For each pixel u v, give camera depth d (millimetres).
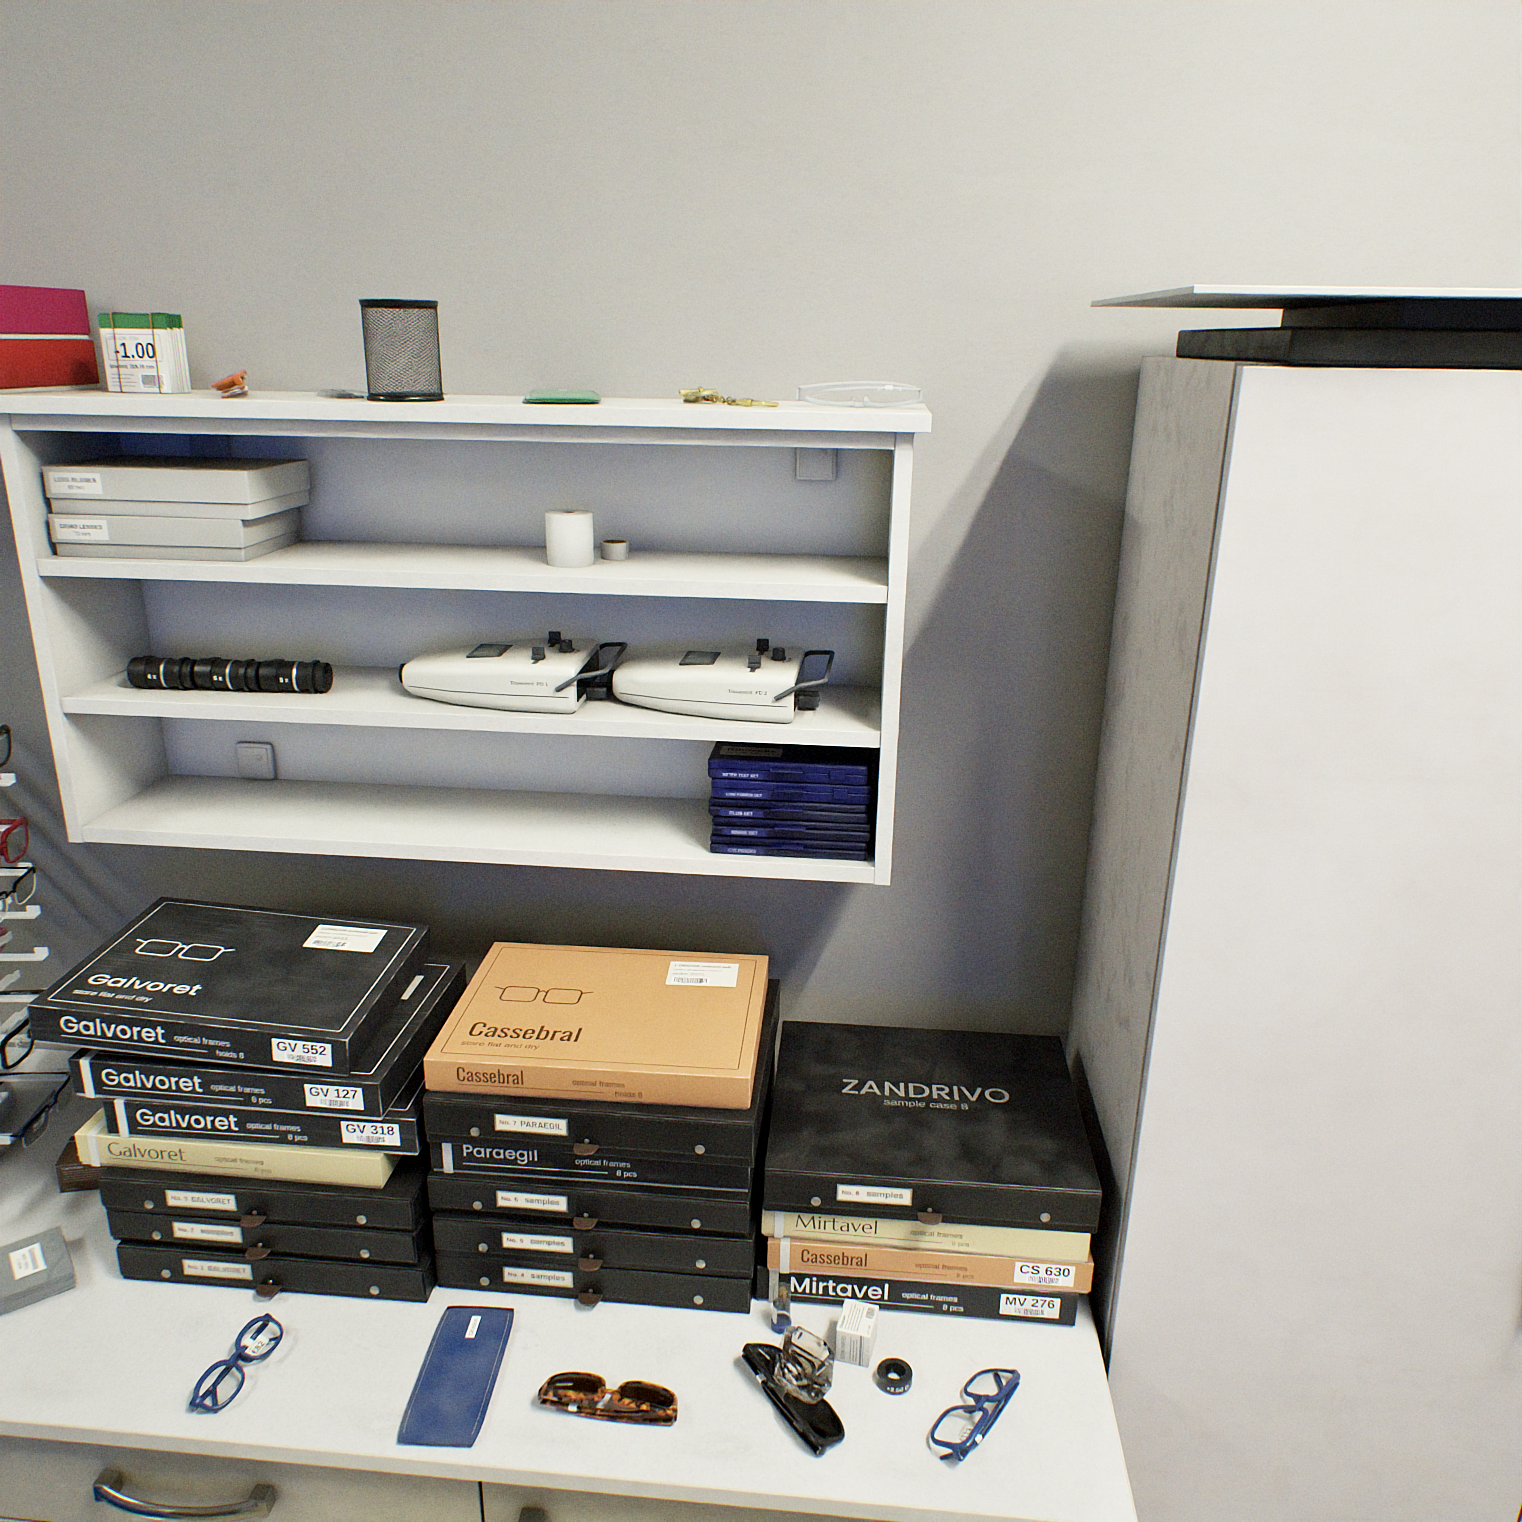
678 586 1309
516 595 1527
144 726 1590
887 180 1345
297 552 1437
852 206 1356
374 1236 1325
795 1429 1195
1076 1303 1317
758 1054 1376
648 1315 1339
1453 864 1103
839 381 1416
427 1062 1286
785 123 1337
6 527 1569
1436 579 1027
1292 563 1034
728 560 1426
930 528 1459
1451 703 1058
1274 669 1063
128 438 1511
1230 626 1055
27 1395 1227
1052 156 1322
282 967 1401
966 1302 1331
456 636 1551
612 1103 1284
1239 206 1320
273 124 1387
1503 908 1111
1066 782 1542
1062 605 1472
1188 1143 1219
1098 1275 1378
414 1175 1347
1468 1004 1144
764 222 1370
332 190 1403
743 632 1514
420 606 1543
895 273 1374
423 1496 1212
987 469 1431
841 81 1319
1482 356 969
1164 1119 1213
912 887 1607
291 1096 1298
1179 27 1273
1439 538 1016
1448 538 1015
